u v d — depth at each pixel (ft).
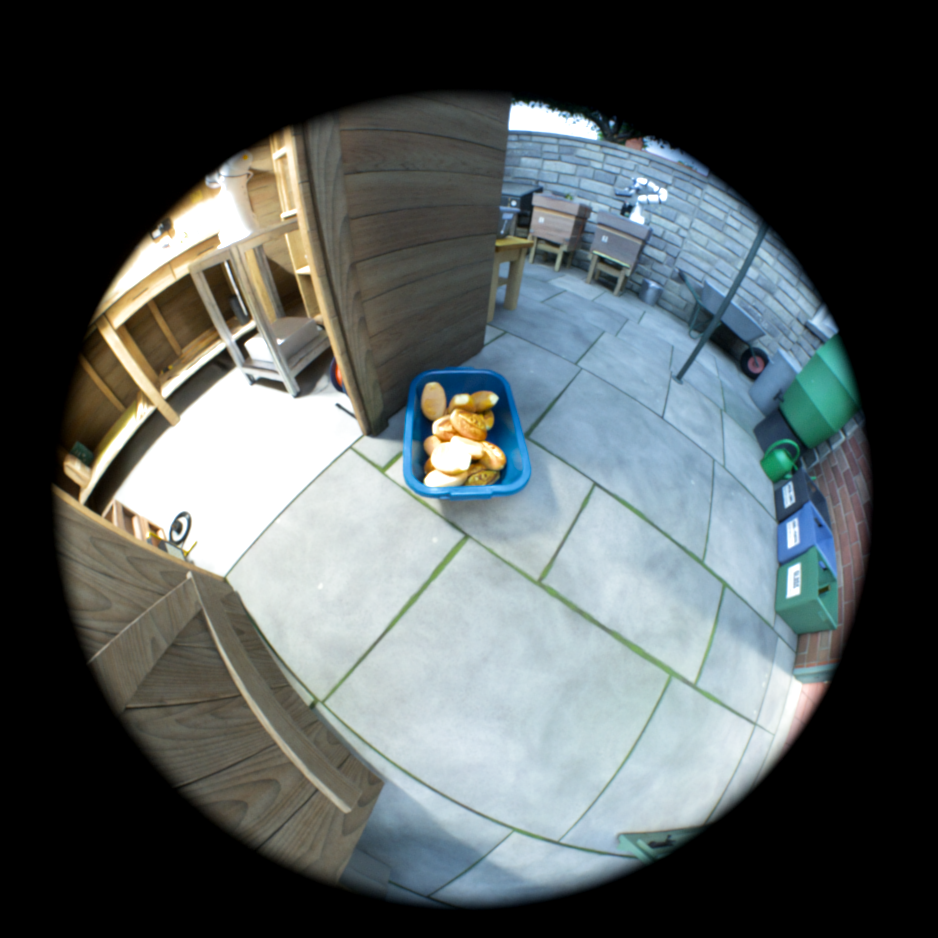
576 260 7.953
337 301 1.659
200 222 1.852
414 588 2.426
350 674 2.016
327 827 0.673
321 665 2.013
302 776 0.958
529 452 3.217
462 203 1.753
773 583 2.425
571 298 5.962
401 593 2.396
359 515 2.735
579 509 2.903
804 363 3.378
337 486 2.881
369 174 0.992
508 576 2.519
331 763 1.229
